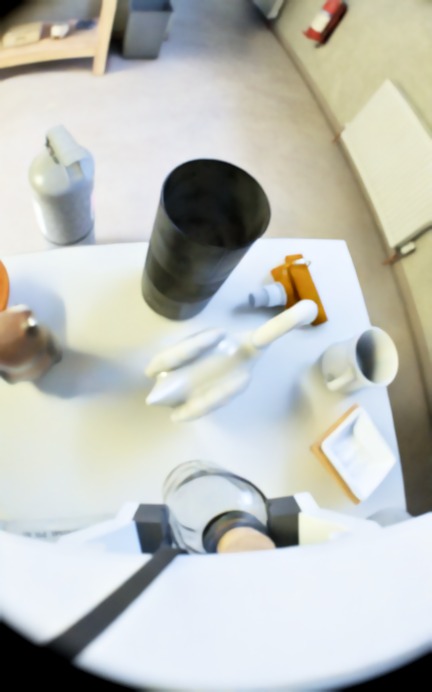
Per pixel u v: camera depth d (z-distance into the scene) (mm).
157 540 87
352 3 1598
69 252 434
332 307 552
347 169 2102
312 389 495
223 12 2514
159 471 391
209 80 1973
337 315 550
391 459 451
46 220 870
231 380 364
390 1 1304
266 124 1980
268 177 1819
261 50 2367
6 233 1242
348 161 2138
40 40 1348
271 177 1827
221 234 411
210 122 1824
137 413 405
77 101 1573
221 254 290
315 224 1823
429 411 1724
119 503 360
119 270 452
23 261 406
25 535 266
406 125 1506
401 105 1487
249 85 2089
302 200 1849
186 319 457
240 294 502
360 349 518
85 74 1660
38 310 397
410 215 1629
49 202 786
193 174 323
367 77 1760
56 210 824
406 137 1529
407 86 1496
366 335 478
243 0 2832
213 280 344
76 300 419
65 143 650
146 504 100
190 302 394
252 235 346
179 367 363
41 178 742
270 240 550
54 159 734
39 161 750
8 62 1288
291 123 2073
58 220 870
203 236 435
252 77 2143
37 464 340
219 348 384
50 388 375
